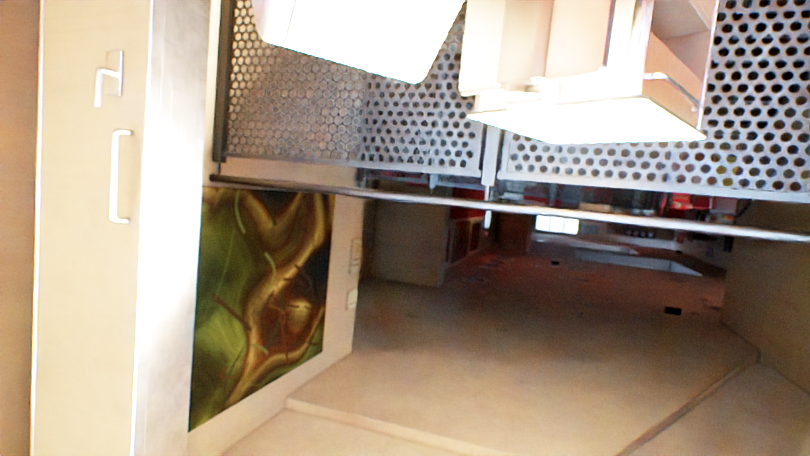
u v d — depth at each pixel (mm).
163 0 1094
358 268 3687
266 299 2492
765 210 5365
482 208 1608
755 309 5300
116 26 1116
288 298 2699
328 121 2989
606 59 724
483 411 2969
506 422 2851
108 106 1139
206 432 2234
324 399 2922
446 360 3829
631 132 1072
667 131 1017
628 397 3425
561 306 6941
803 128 1279
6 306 1347
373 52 793
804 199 1276
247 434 2556
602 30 724
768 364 4832
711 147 6238
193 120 1352
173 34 1162
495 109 996
